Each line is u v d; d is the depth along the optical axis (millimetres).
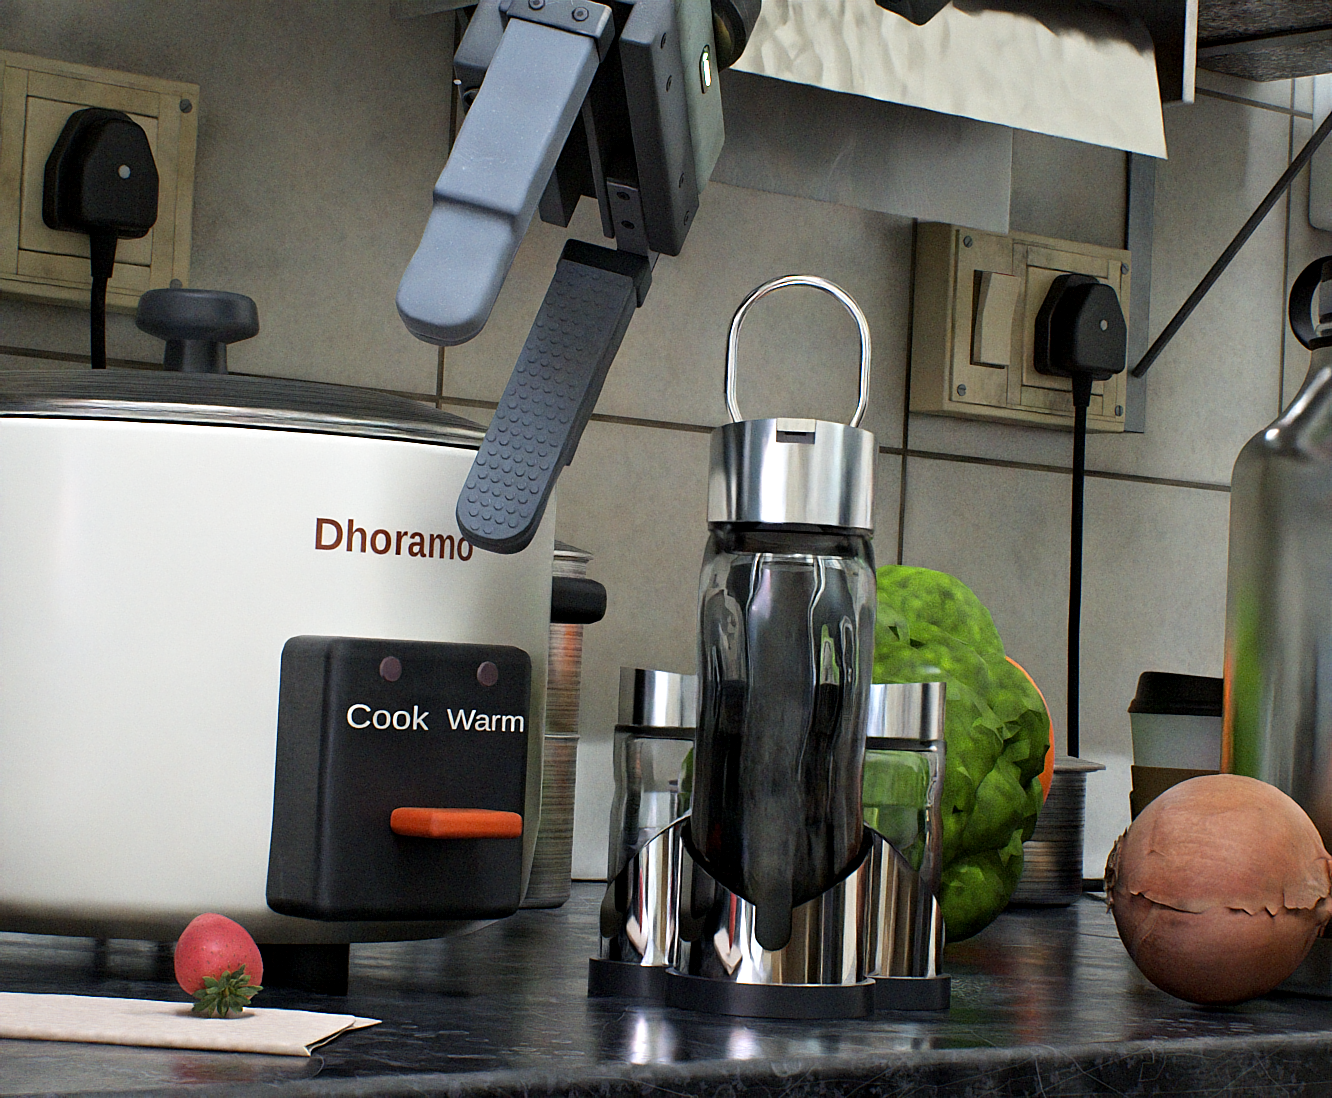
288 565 996
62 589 988
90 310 1418
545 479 1004
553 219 1041
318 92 1494
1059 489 1805
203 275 1455
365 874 979
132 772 984
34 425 992
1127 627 1840
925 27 1445
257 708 992
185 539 988
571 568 1400
